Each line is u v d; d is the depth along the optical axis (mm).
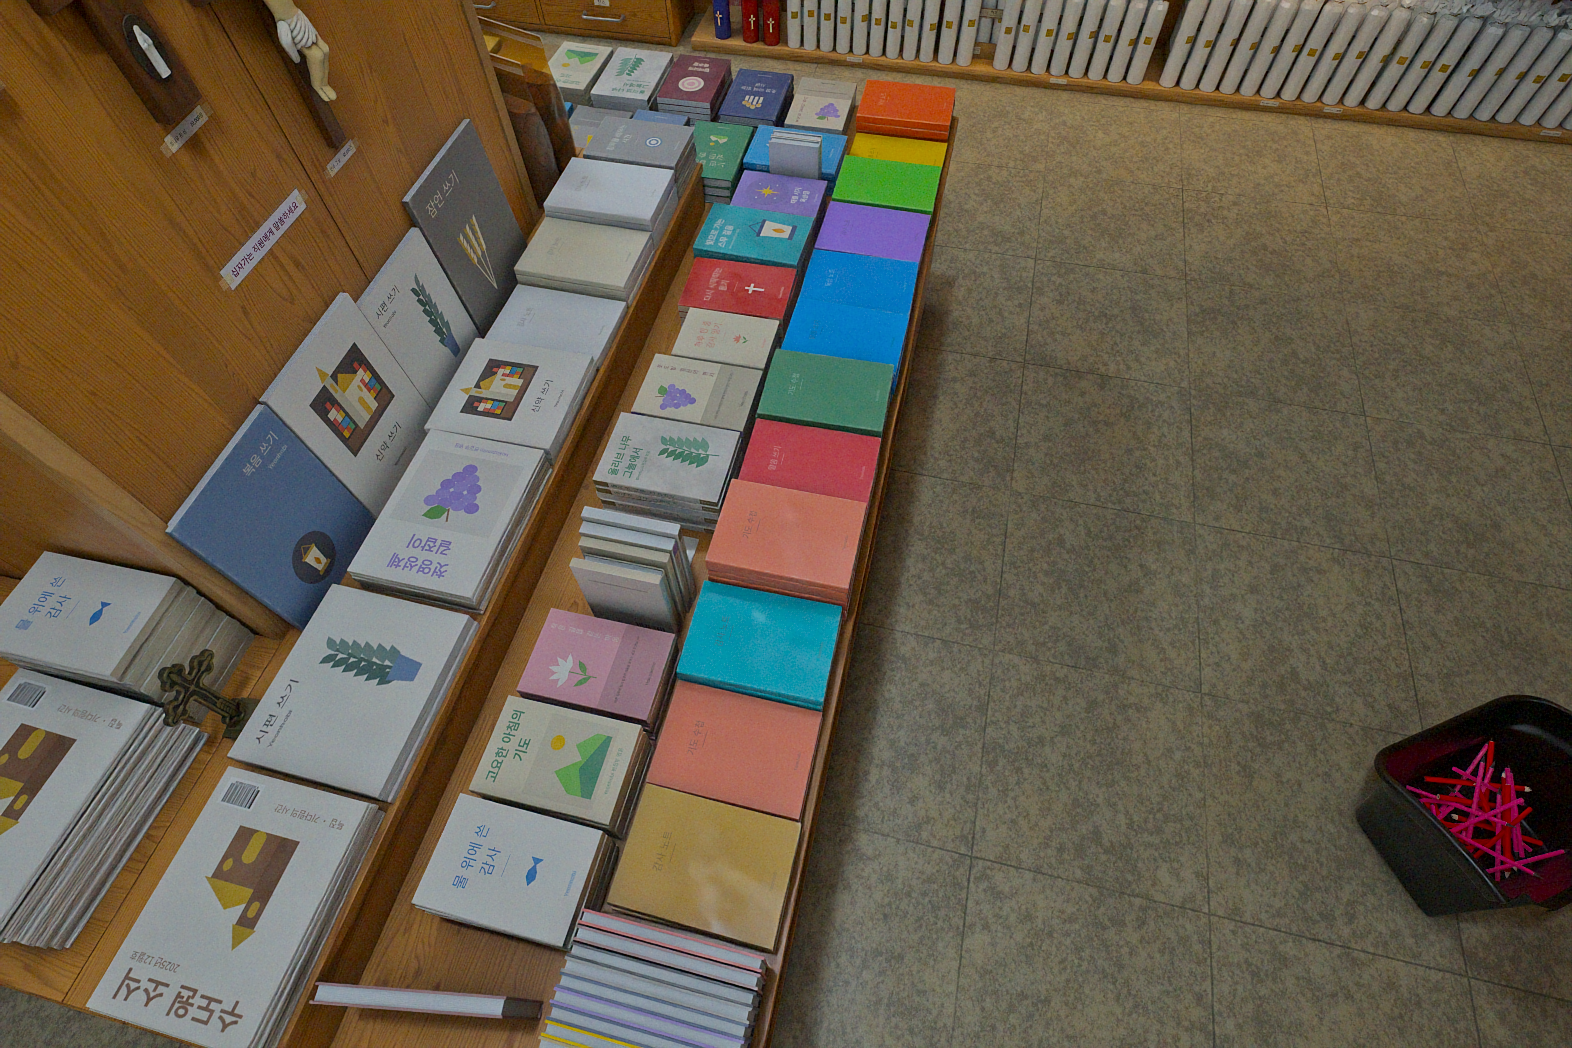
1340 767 1681
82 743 939
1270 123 2882
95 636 949
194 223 885
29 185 721
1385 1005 1456
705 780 1083
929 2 2885
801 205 1654
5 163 700
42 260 743
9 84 692
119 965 869
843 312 1498
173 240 865
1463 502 2019
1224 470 2086
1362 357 2282
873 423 1330
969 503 2049
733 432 1325
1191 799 1653
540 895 939
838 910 1557
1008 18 2867
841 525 1197
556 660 1131
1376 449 2111
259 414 1006
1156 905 1550
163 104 807
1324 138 2828
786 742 1108
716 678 1130
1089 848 1607
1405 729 1720
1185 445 2132
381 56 1111
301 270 1044
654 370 1411
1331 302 2401
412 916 1040
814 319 1490
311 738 1019
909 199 1675
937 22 2949
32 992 906
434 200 1257
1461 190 2662
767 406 1355
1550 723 1538
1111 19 2792
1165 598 1896
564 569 1309
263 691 1089
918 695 1783
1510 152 2764
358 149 1102
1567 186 2661
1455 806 1573
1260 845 1603
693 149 1649
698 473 1283
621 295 1444
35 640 948
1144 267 2498
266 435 1019
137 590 980
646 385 1393
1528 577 1904
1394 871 1559
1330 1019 1446
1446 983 1472
